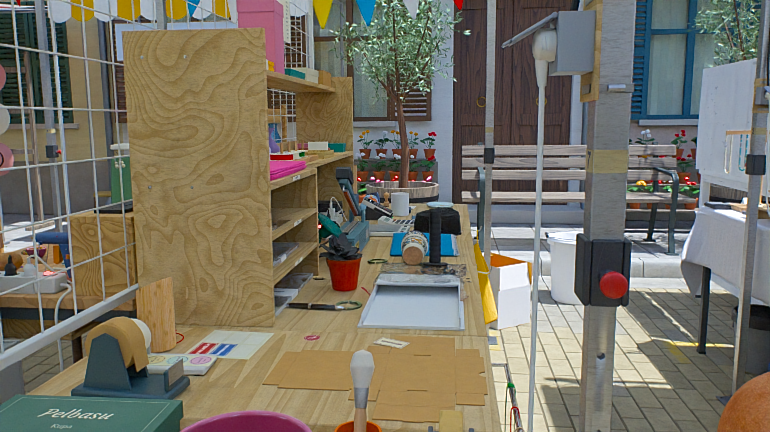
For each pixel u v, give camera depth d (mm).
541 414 2506
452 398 950
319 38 6713
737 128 3464
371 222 2620
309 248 1623
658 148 5252
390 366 1075
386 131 6420
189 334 1252
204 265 1286
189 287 1297
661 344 3266
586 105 6326
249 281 1280
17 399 774
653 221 5347
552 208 6463
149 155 1264
